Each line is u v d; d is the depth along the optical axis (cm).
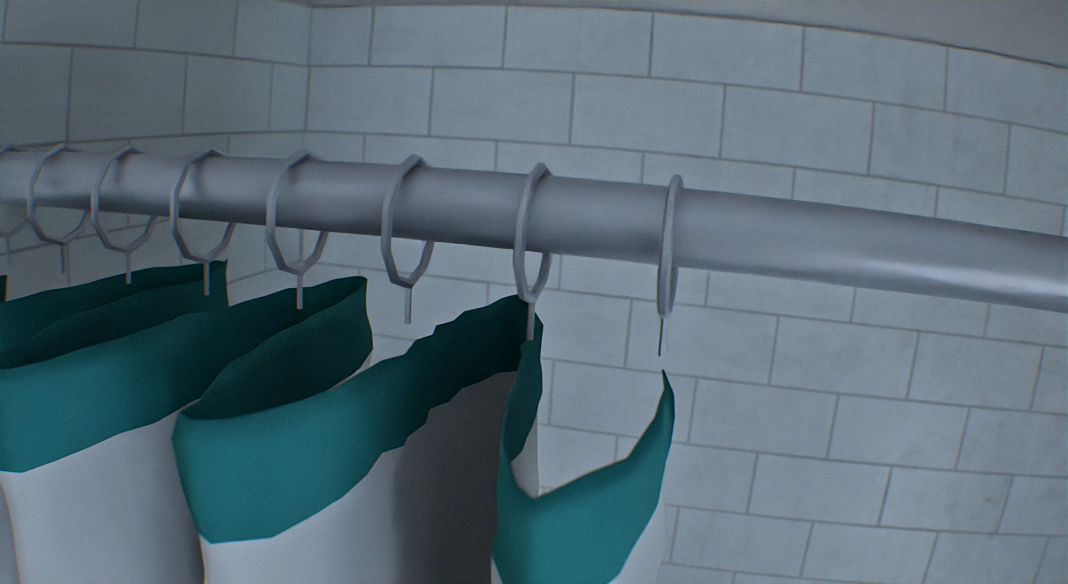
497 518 39.0
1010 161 71.5
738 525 85.2
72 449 23.8
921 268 22.6
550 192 25.2
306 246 91.3
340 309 32.9
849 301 78.3
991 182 72.4
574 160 82.3
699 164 79.5
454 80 83.7
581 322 85.3
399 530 28.0
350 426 23.6
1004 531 77.9
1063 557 76.5
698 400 83.8
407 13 83.5
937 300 76.0
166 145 65.2
